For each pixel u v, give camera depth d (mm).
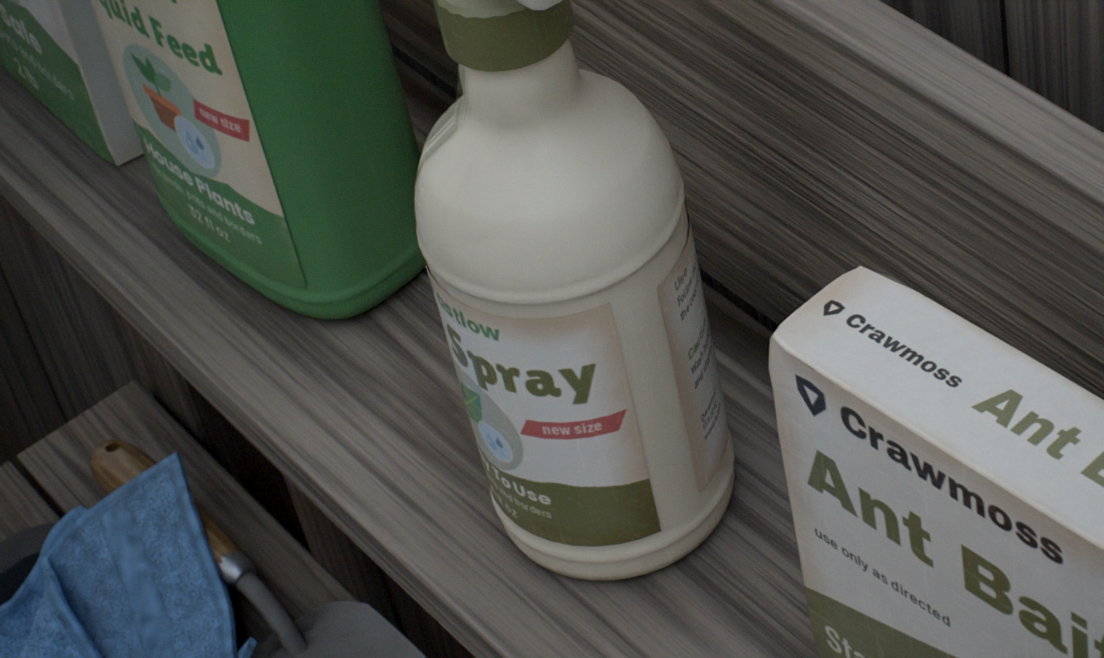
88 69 878
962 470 568
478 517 766
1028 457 565
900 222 714
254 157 785
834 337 599
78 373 2020
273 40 756
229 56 758
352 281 821
